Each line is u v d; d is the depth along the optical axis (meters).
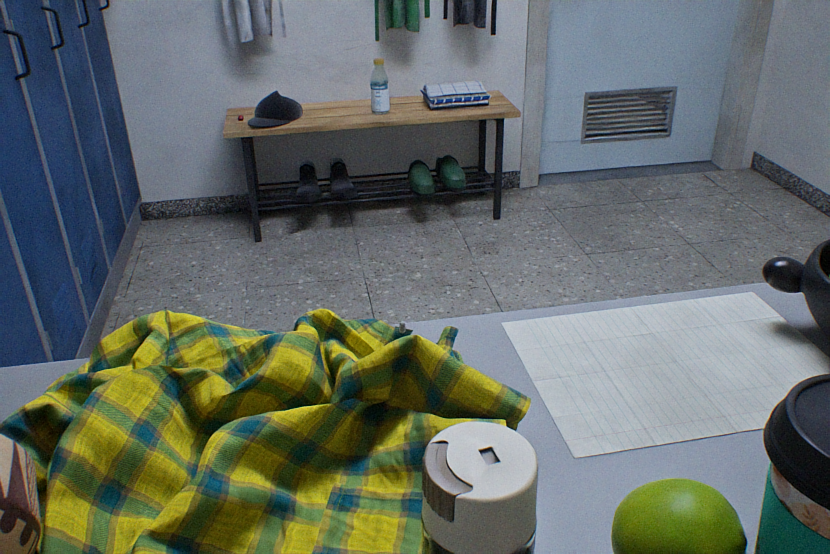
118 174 2.635
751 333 0.644
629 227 2.897
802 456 0.333
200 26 2.733
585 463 0.510
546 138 3.307
